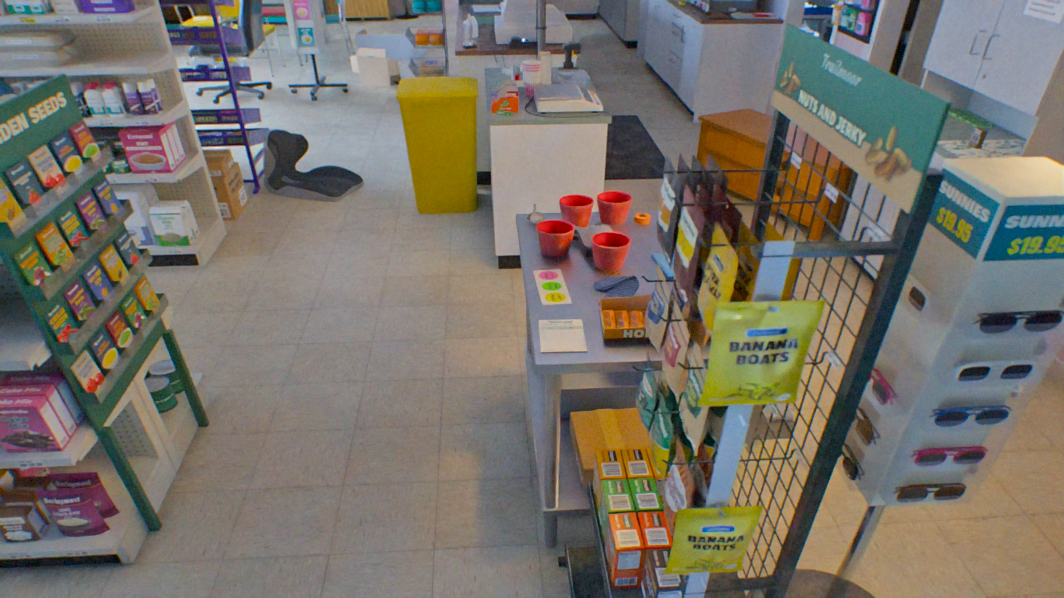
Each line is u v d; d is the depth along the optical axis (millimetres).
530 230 2349
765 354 1001
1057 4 2512
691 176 1272
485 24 4890
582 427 2269
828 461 1205
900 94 917
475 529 2285
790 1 5373
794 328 990
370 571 2144
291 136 4596
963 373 1225
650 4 7123
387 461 2546
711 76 5717
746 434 1228
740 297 1075
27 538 2058
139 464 2343
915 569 2156
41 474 2277
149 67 3235
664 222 1320
